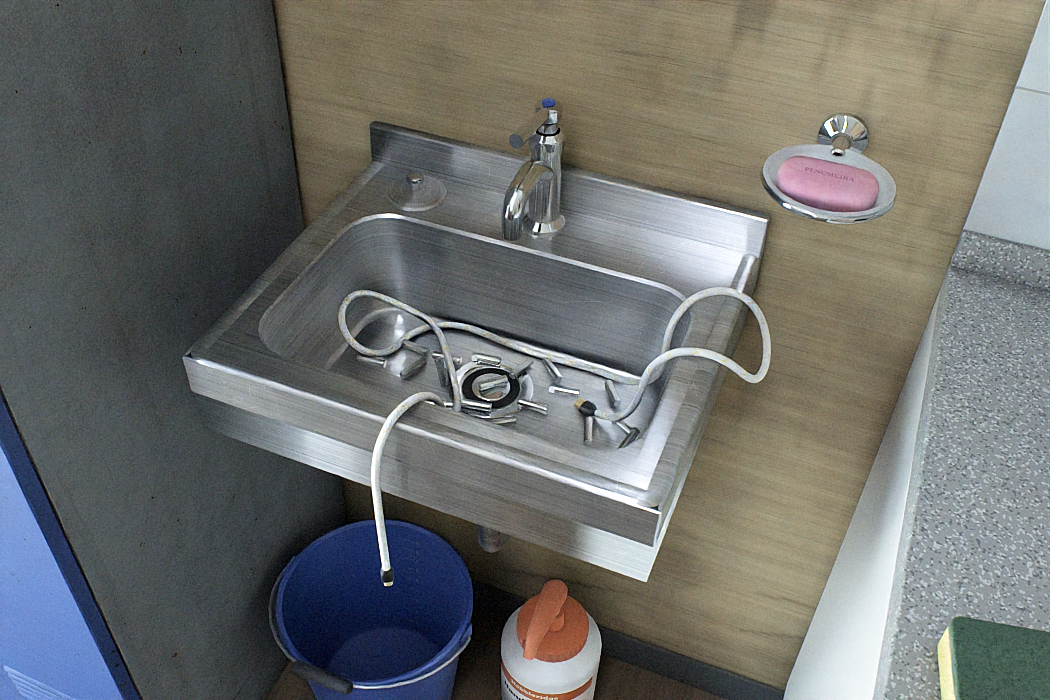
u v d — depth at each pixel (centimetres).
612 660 166.1
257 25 109.0
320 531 161.9
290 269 103.3
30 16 80.0
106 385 101.9
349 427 90.2
